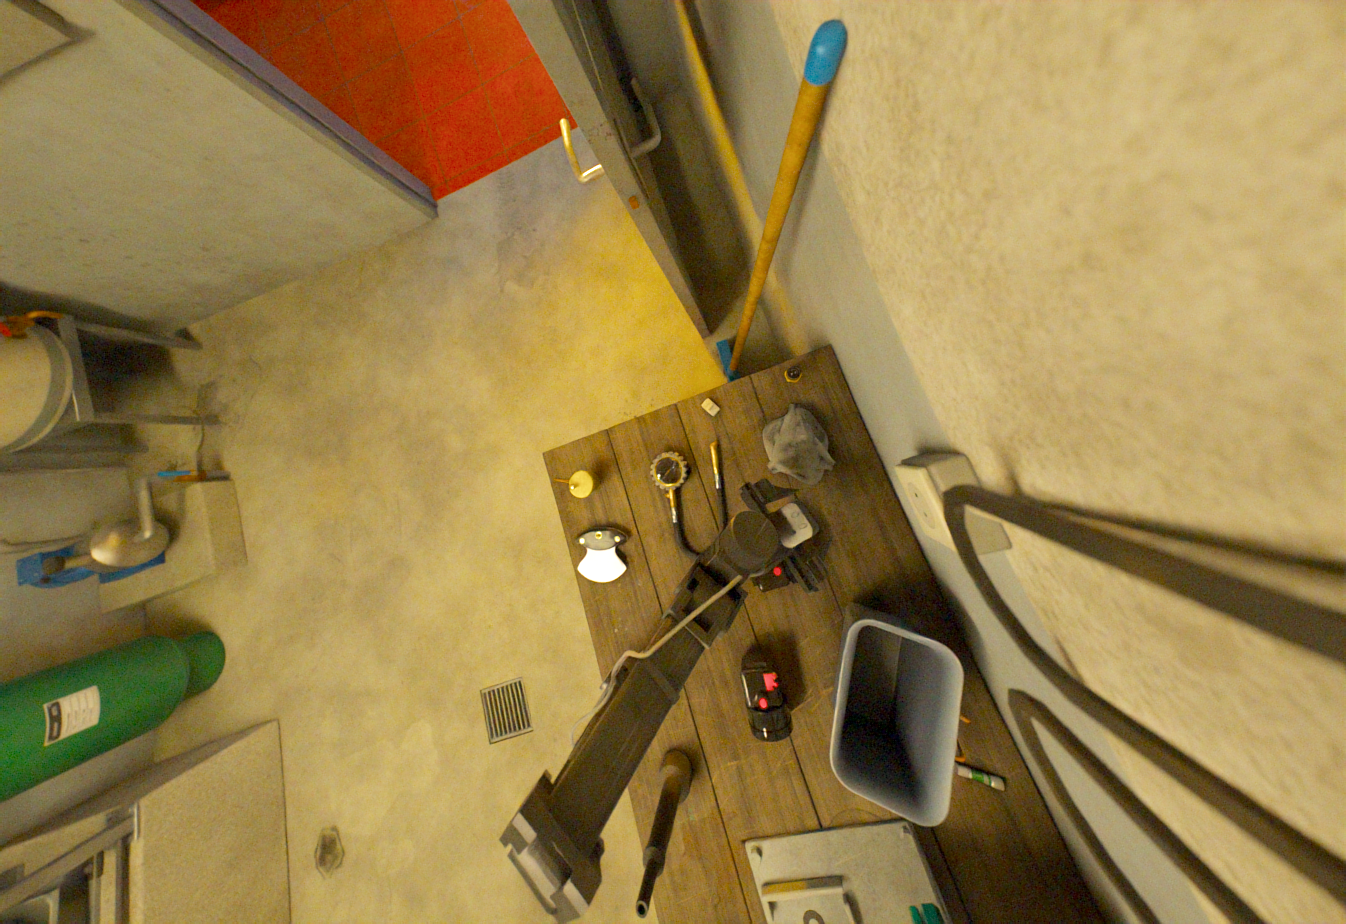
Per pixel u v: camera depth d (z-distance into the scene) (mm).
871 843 706
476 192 2065
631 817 1679
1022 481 356
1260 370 182
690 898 766
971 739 690
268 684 2098
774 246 683
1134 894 318
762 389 798
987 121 260
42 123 1440
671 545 816
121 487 2356
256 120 1536
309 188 1803
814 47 383
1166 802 373
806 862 725
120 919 1639
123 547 1937
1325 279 158
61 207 1677
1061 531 197
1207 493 220
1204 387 202
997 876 676
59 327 1963
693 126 1834
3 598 2000
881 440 700
